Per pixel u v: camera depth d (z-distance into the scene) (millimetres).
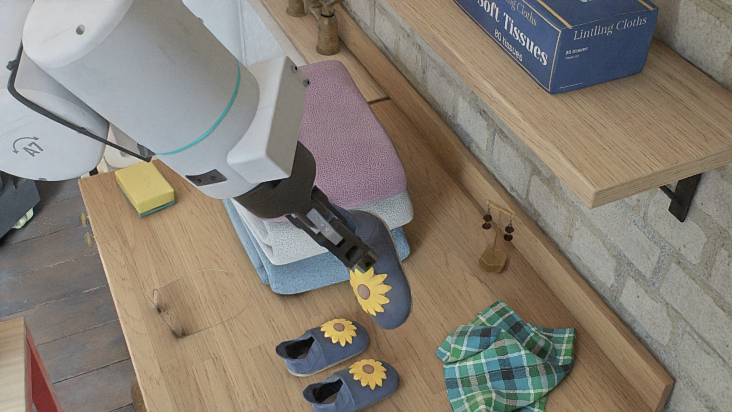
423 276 1242
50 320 2346
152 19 529
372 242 786
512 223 1276
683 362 1020
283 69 626
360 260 754
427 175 1420
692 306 969
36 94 559
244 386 1089
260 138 598
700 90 819
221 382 1094
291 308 1192
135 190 1335
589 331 1155
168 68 545
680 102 803
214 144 598
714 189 882
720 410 981
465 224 1328
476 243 1296
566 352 1122
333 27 1682
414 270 1251
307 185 689
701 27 835
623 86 823
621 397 1082
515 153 1260
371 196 1137
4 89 557
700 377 997
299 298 1206
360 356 1128
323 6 1655
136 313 1182
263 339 1149
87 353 2259
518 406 1053
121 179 1356
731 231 875
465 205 1363
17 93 548
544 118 781
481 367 1090
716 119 782
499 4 852
